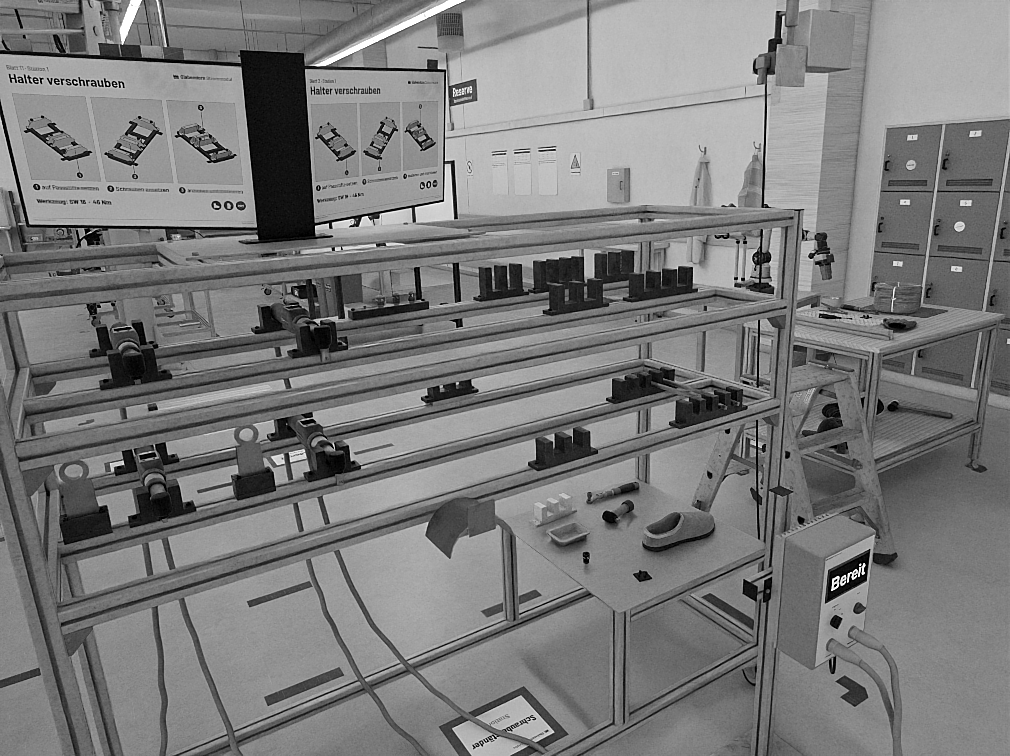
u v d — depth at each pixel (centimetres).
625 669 185.9
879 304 361.3
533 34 881.5
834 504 275.7
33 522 105.5
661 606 187.9
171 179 134.8
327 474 155.9
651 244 231.9
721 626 233.0
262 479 148.3
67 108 126.9
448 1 687.5
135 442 110.4
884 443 339.8
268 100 131.9
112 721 173.3
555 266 213.5
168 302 888.5
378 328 187.5
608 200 804.9
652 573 196.3
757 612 217.5
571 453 159.0
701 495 317.2
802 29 185.8
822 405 395.6
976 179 442.4
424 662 221.6
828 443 274.2
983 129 432.8
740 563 202.5
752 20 612.5
